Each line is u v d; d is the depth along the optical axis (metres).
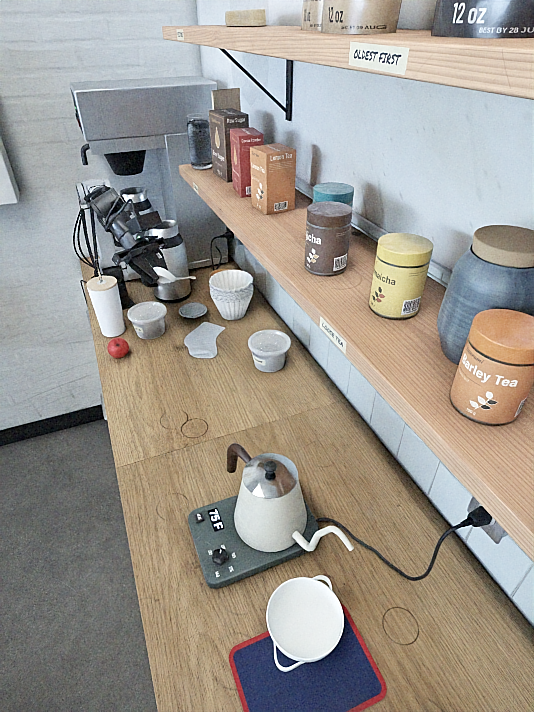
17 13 1.412
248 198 1.110
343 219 0.718
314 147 1.044
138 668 1.492
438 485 0.892
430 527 0.890
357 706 0.658
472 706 0.659
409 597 0.783
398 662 0.705
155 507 0.932
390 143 0.793
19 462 2.189
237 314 1.481
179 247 1.496
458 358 0.562
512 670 0.695
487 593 0.787
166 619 0.759
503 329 0.453
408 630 0.741
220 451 1.050
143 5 1.517
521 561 0.728
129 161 1.526
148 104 1.411
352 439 1.076
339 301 0.707
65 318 2.030
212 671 0.698
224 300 1.426
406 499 0.941
